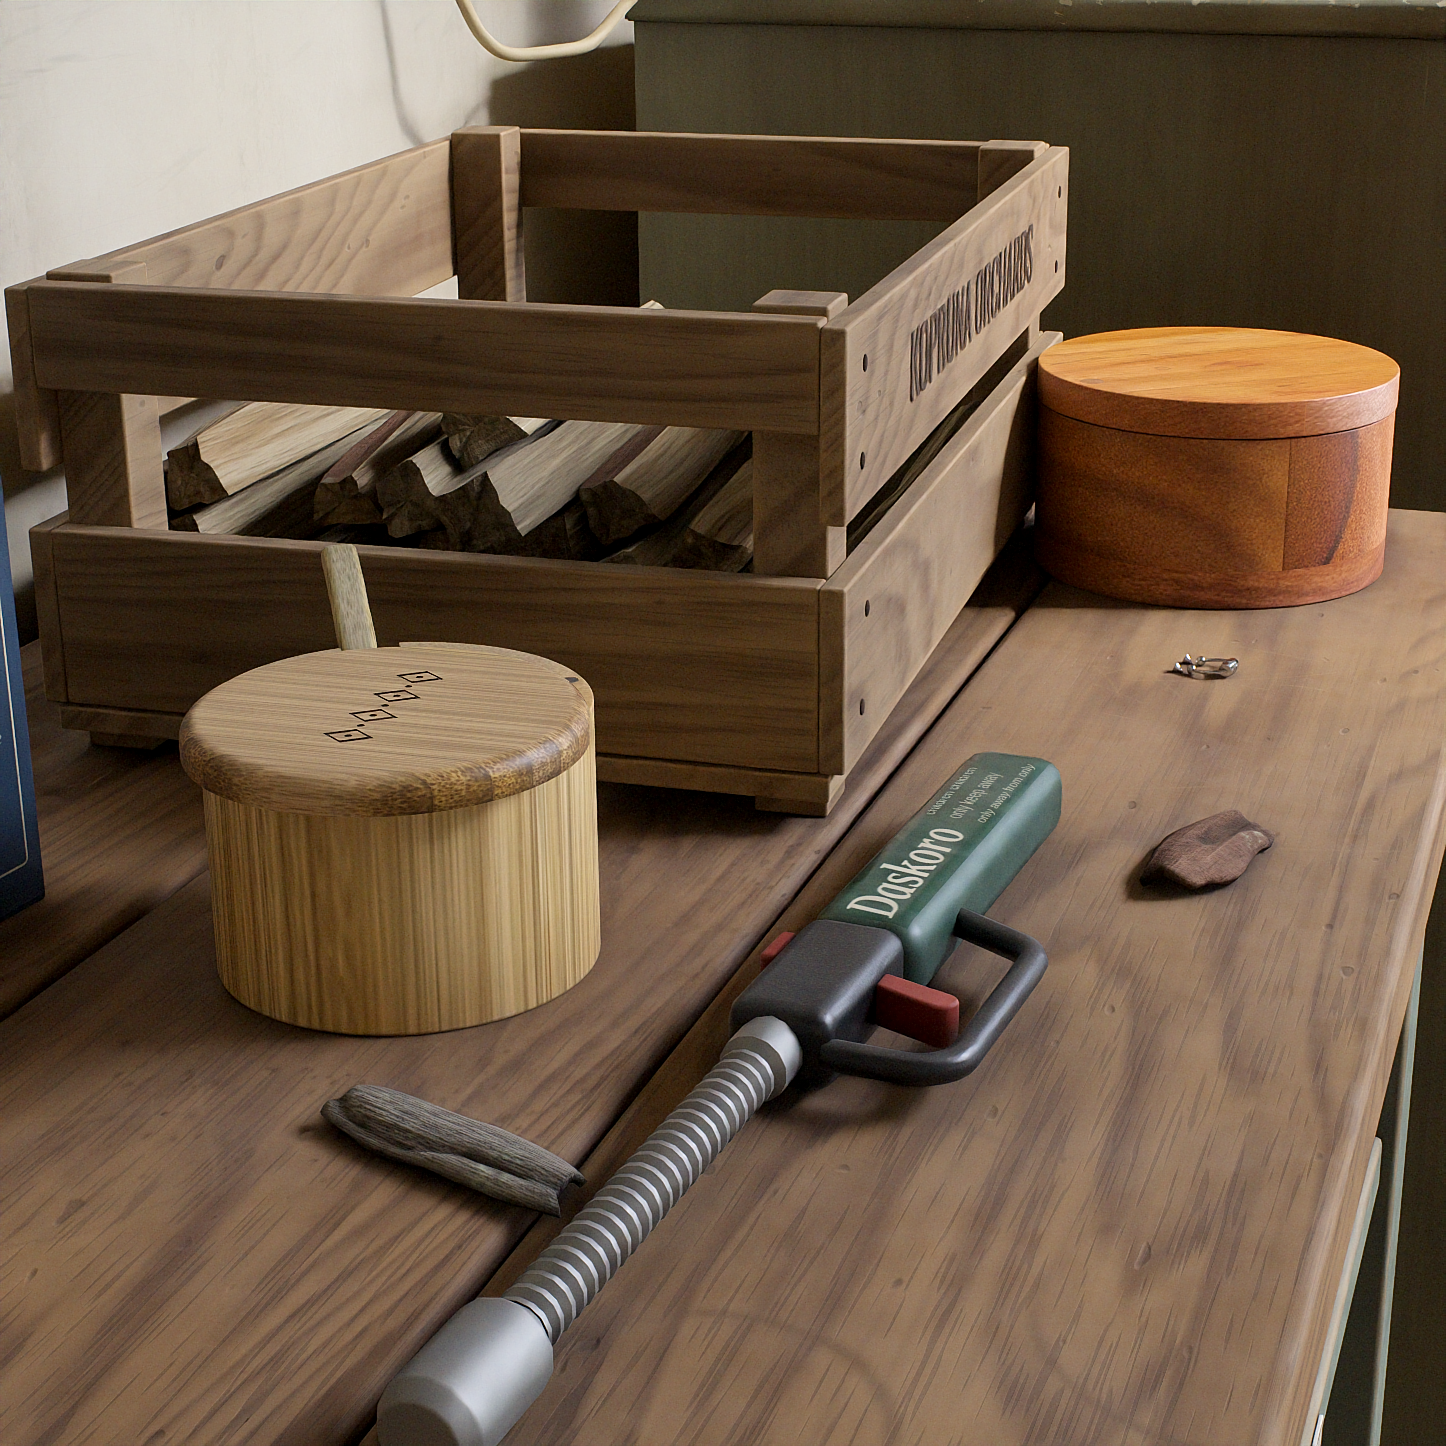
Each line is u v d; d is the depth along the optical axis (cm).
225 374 68.9
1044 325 114.8
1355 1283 92.9
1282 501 84.8
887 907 58.8
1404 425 111.1
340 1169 52.2
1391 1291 104.6
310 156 102.4
